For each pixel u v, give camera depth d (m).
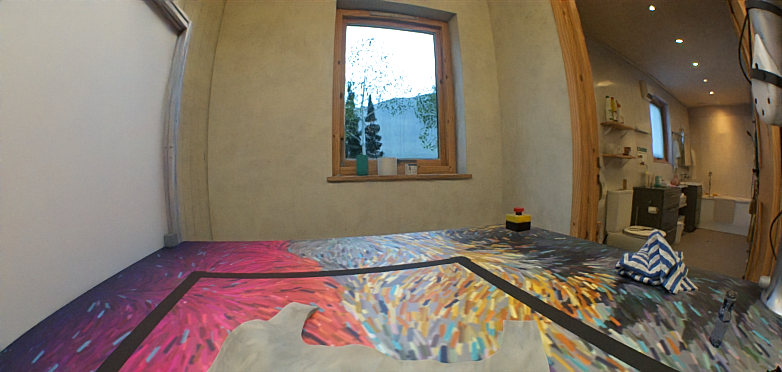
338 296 0.455
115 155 0.422
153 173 0.614
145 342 0.222
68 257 0.237
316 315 0.383
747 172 1.675
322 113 1.415
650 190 2.002
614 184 2.119
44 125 0.174
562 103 1.164
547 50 1.198
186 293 0.392
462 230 0.957
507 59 1.547
